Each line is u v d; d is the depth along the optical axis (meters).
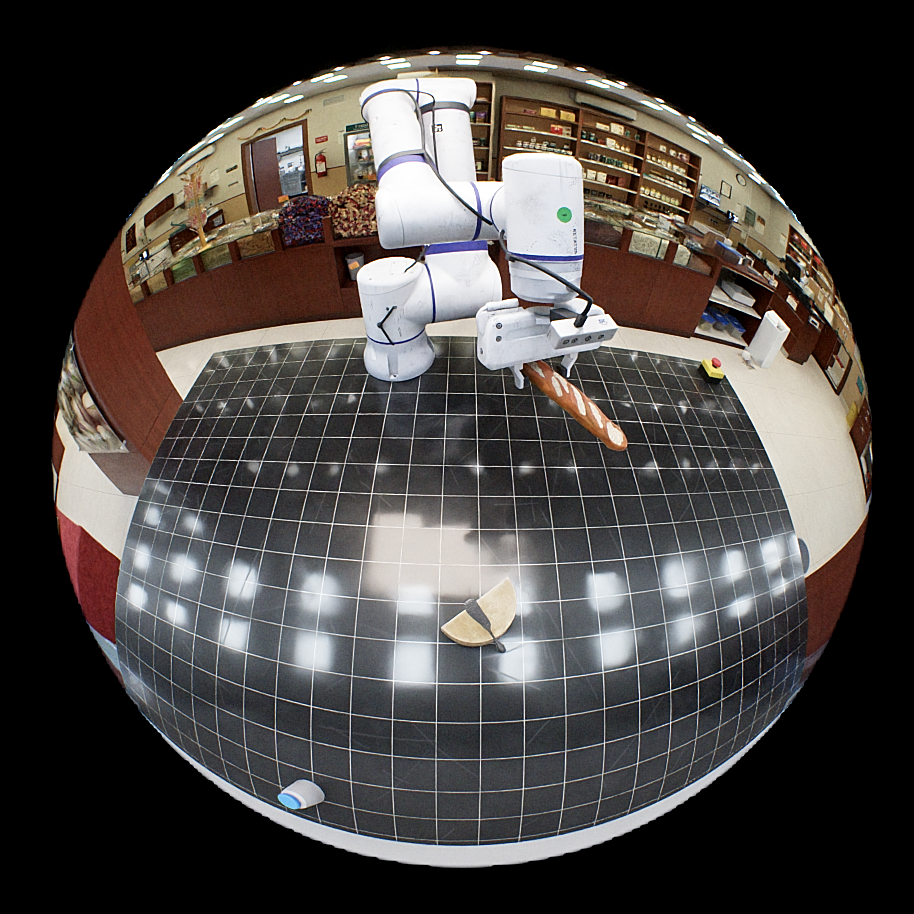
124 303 0.863
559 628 0.552
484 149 3.204
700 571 0.601
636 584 0.595
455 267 0.725
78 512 1.391
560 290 0.380
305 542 0.634
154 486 0.681
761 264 2.843
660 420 0.849
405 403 0.852
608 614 0.564
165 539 0.600
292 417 0.822
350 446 0.772
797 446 1.990
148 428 1.238
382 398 0.861
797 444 2.004
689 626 0.534
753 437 0.833
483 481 0.728
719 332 2.694
